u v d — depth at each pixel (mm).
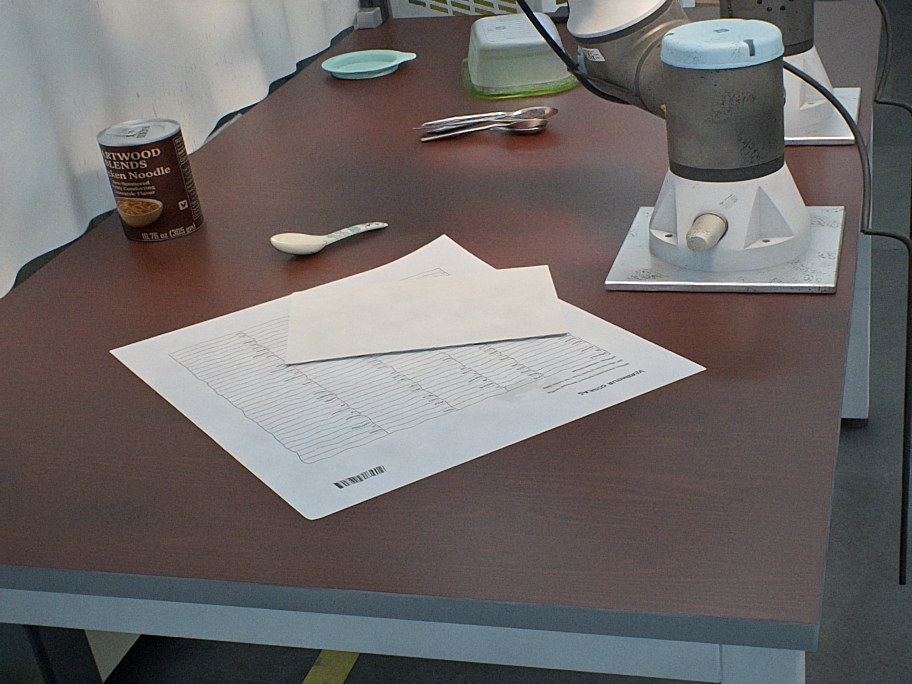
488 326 1142
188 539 905
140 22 1531
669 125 1163
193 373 1118
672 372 1043
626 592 811
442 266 1262
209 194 1502
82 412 1078
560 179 1439
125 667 1903
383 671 1844
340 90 1816
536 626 819
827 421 960
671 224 1204
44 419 1073
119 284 1301
